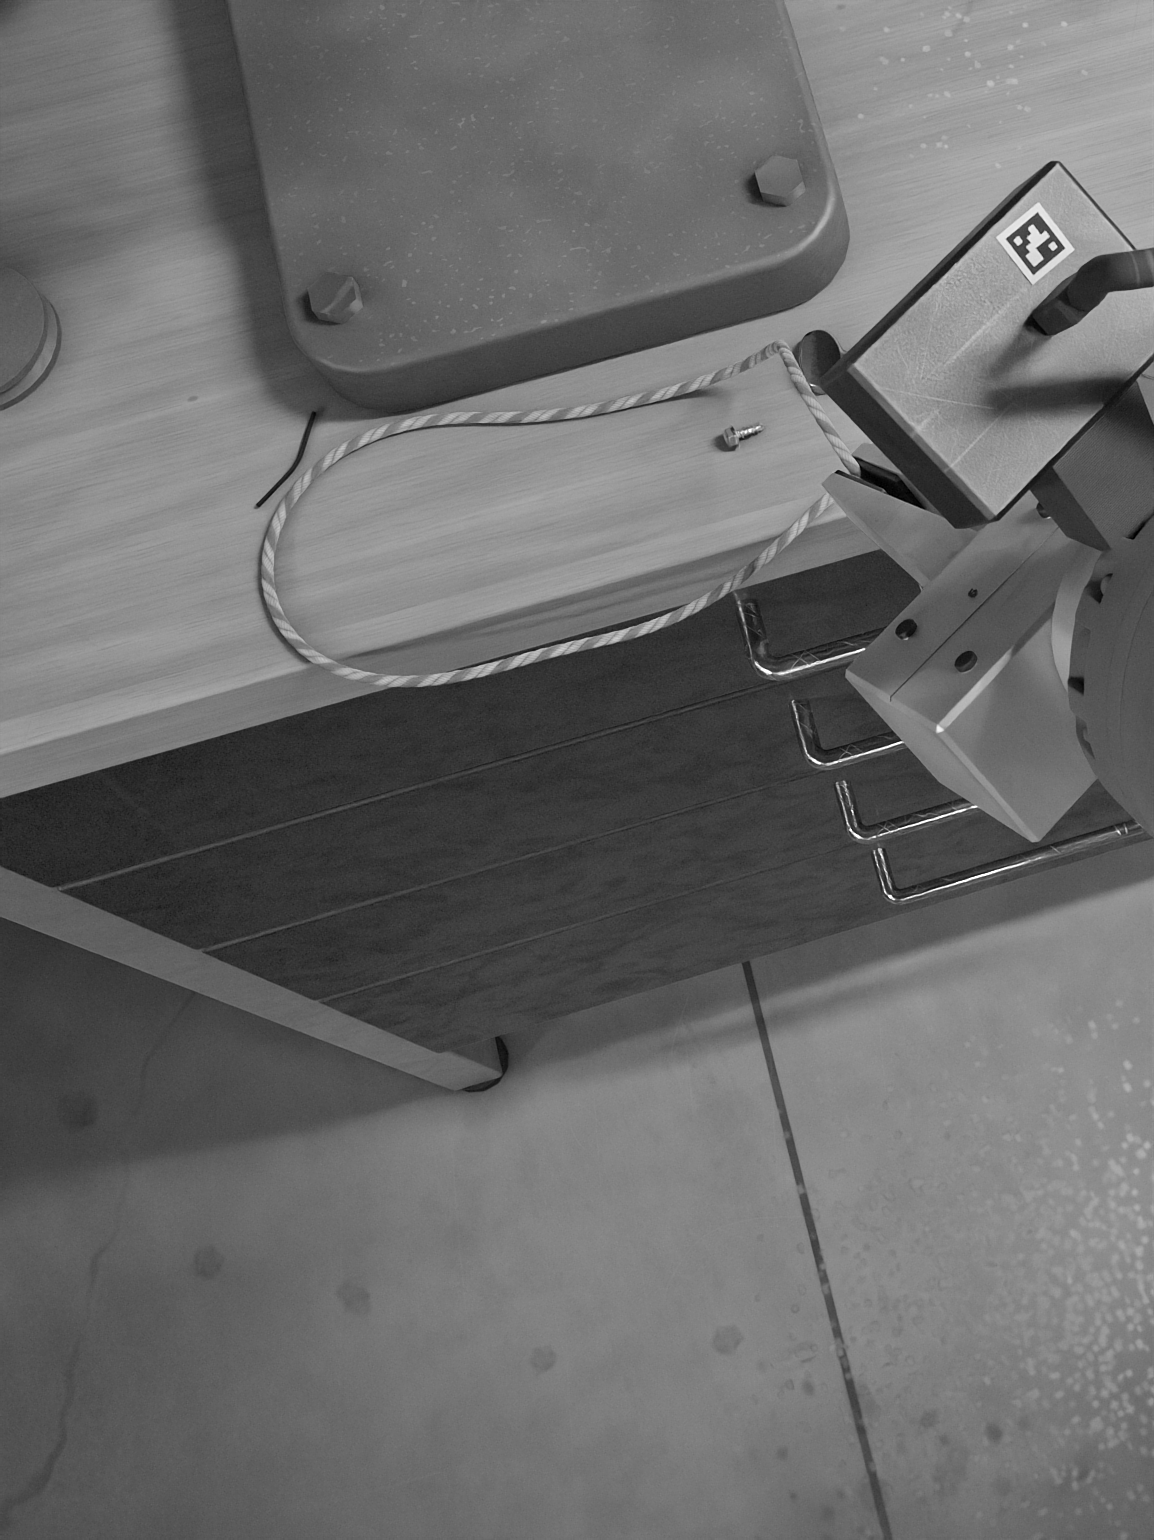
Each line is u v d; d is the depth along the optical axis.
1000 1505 1.439
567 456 0.709
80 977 1.557
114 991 1.553
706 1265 1.491
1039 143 0.750
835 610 0.850
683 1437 1.453
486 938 1.136
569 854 1.042
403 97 0.716
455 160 0.708
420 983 1.179
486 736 0.862
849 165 0.747
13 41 0.763
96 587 0.693
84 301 0.728
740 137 0.711
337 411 0.714
